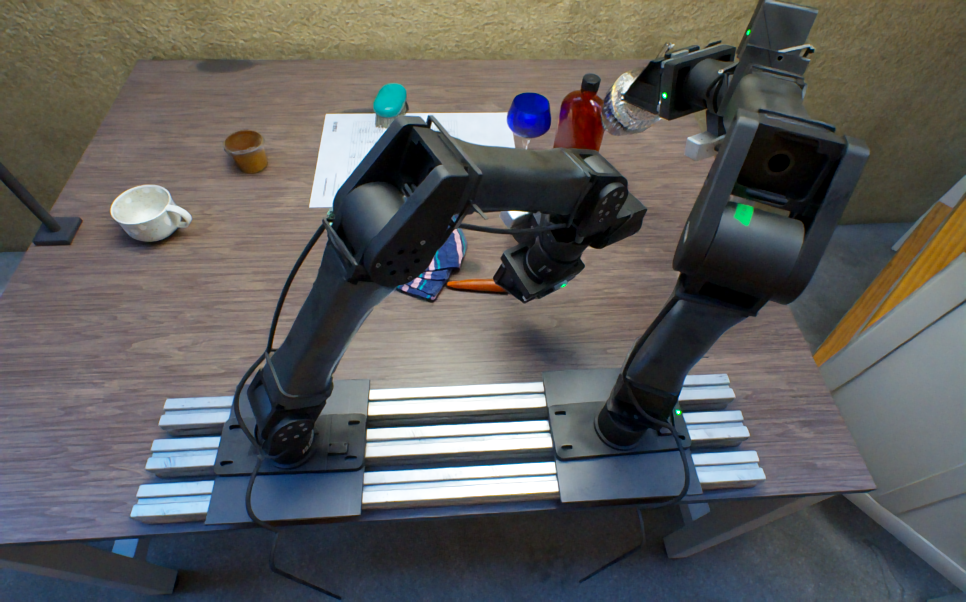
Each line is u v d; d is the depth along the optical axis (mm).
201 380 765
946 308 831
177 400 703
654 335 495
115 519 651
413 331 828
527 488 653
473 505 678
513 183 458
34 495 664
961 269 784
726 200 357
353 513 623
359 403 704
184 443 670
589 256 934
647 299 883
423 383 776
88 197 970
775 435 750
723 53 651
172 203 890
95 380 758
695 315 430
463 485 654
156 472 661
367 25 1245
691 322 443
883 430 1055
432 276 868
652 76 684
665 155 1107
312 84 1207
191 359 784
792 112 404
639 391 587
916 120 1620
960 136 1690
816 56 1408
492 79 1247
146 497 632
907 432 1016
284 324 826
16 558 782
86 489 670
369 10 1216
